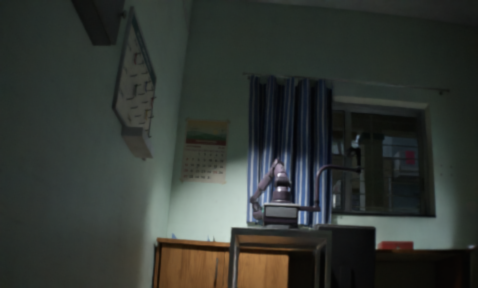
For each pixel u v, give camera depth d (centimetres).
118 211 225.5
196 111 412.0
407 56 433.3
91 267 184.1
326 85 421.8
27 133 121.5
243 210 387.4
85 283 176.3
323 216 371.1
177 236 380.0
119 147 221.9
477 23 441.5
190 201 388.7
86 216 176.8
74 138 159.7
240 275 318.5
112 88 203.0
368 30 440.5
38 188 130.8
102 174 196.3
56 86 139.8
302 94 402.8
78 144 164.3
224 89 418.6
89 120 174.9
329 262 251.1
